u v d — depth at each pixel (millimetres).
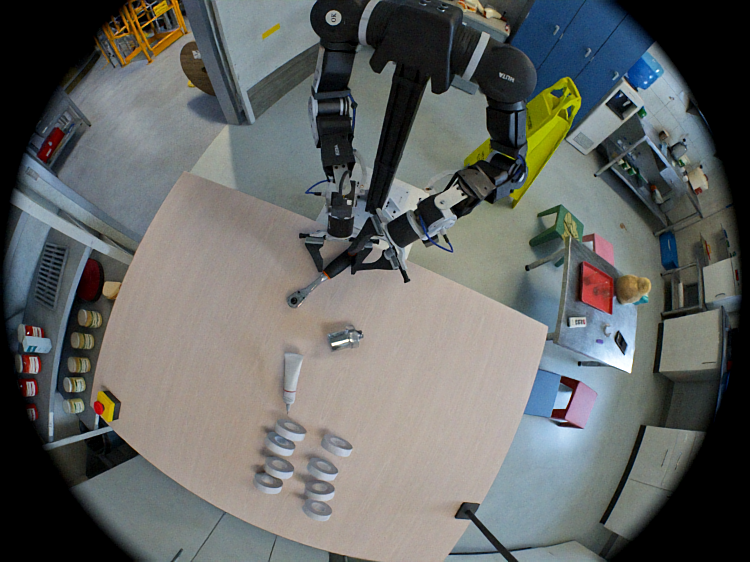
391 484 548
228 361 575
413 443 581
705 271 1183
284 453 484
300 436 504
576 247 1129
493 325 674
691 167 1234
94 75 1658
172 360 552
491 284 1505
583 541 1073
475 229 1575
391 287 665
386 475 554
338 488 532
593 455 1309
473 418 611
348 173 490
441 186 1617
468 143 1747
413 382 618
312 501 498
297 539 473
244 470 512
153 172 1417
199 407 535
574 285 1074
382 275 669
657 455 990
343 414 582
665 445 963
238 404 554
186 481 471
